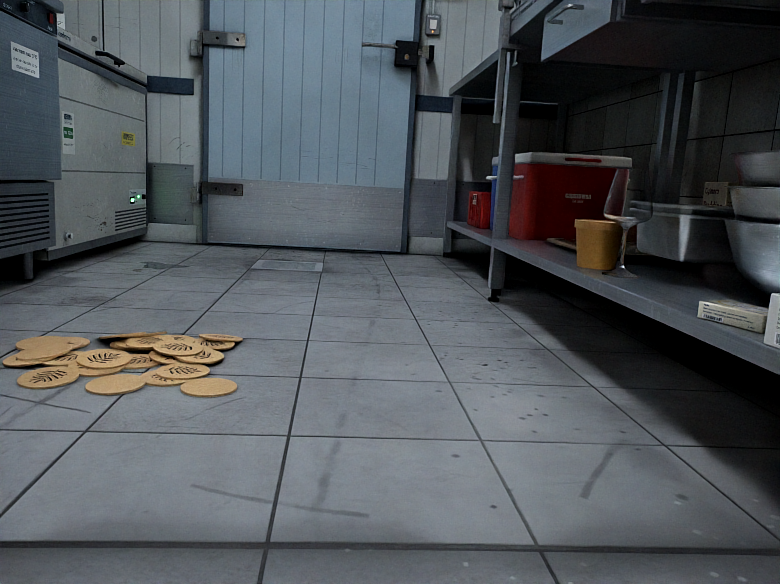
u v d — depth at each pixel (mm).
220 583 643
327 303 2097
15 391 1141
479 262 3475
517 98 2193
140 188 3343
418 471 915
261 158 3452
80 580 636
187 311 1859
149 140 3469
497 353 1591
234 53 3355
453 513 804
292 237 3533
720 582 695
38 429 986
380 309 2049
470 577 676
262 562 684
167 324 1691
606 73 2590
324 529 751
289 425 1061
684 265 1742
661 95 2561
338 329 1745
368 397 1214
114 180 2954
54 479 834
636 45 1547
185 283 2313
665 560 730
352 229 3550
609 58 1711
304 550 707
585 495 873
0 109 1808
